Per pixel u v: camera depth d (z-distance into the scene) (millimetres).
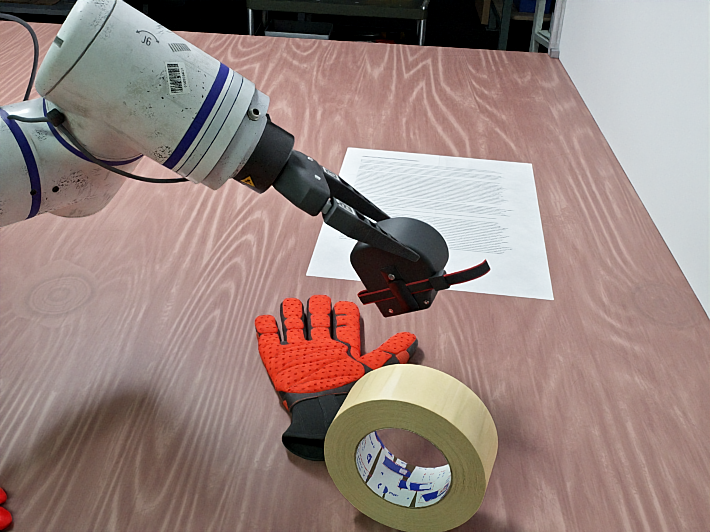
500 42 4716
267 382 861
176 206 1193
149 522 695
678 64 1162
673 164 1158
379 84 1707
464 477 654
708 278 1016
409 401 639
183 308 971
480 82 1751
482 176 1335
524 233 1174
